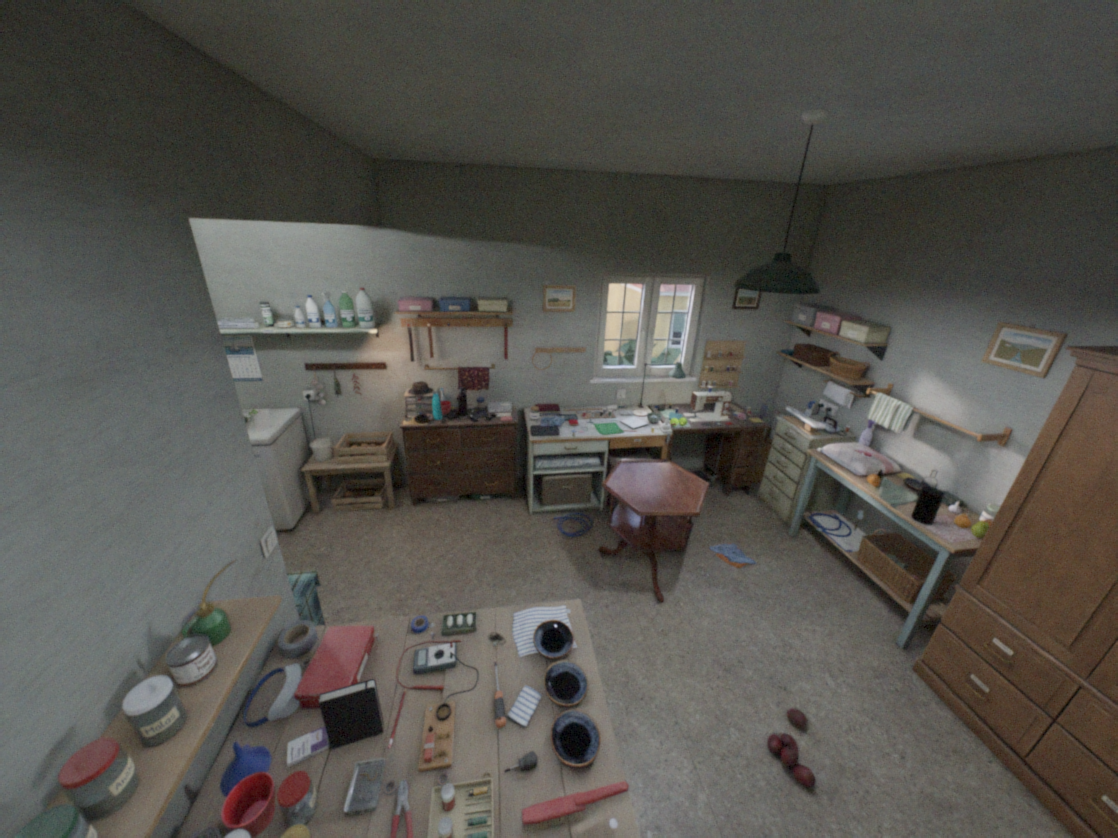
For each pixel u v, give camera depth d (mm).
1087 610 1678
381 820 1055
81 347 818
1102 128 1637
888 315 3012
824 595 2879
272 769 1146
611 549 3232
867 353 3188
